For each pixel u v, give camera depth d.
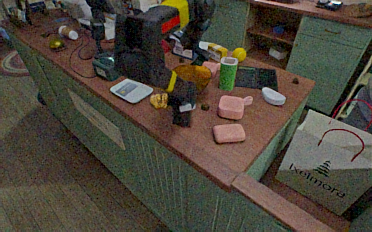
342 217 0.809
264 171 0.914
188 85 0.641
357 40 1.579
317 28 1.712
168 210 1.109
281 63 2.163
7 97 2.412
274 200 0.512
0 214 1.443
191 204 0.832
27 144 1.896
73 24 1.453
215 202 0.684
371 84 0.976
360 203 0.820
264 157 0.749
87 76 0.961
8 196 1.537
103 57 0.958
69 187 1.585
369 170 0.648
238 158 0.623
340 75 1.766
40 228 1.373
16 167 1.719
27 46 1.351
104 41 1.237
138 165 1.055
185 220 1.005
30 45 1.232
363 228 0.667
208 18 0.627
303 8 1.720
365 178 0.669
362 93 1.037
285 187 0.904
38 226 1.383
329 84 1.864
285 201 0.509
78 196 1.532
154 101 0.792
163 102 0.784
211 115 0.760
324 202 0.826
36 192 1.558
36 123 2.093
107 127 1.027
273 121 0.734
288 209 0.495
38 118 2.146
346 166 0.689
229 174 0.585
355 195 0.723
